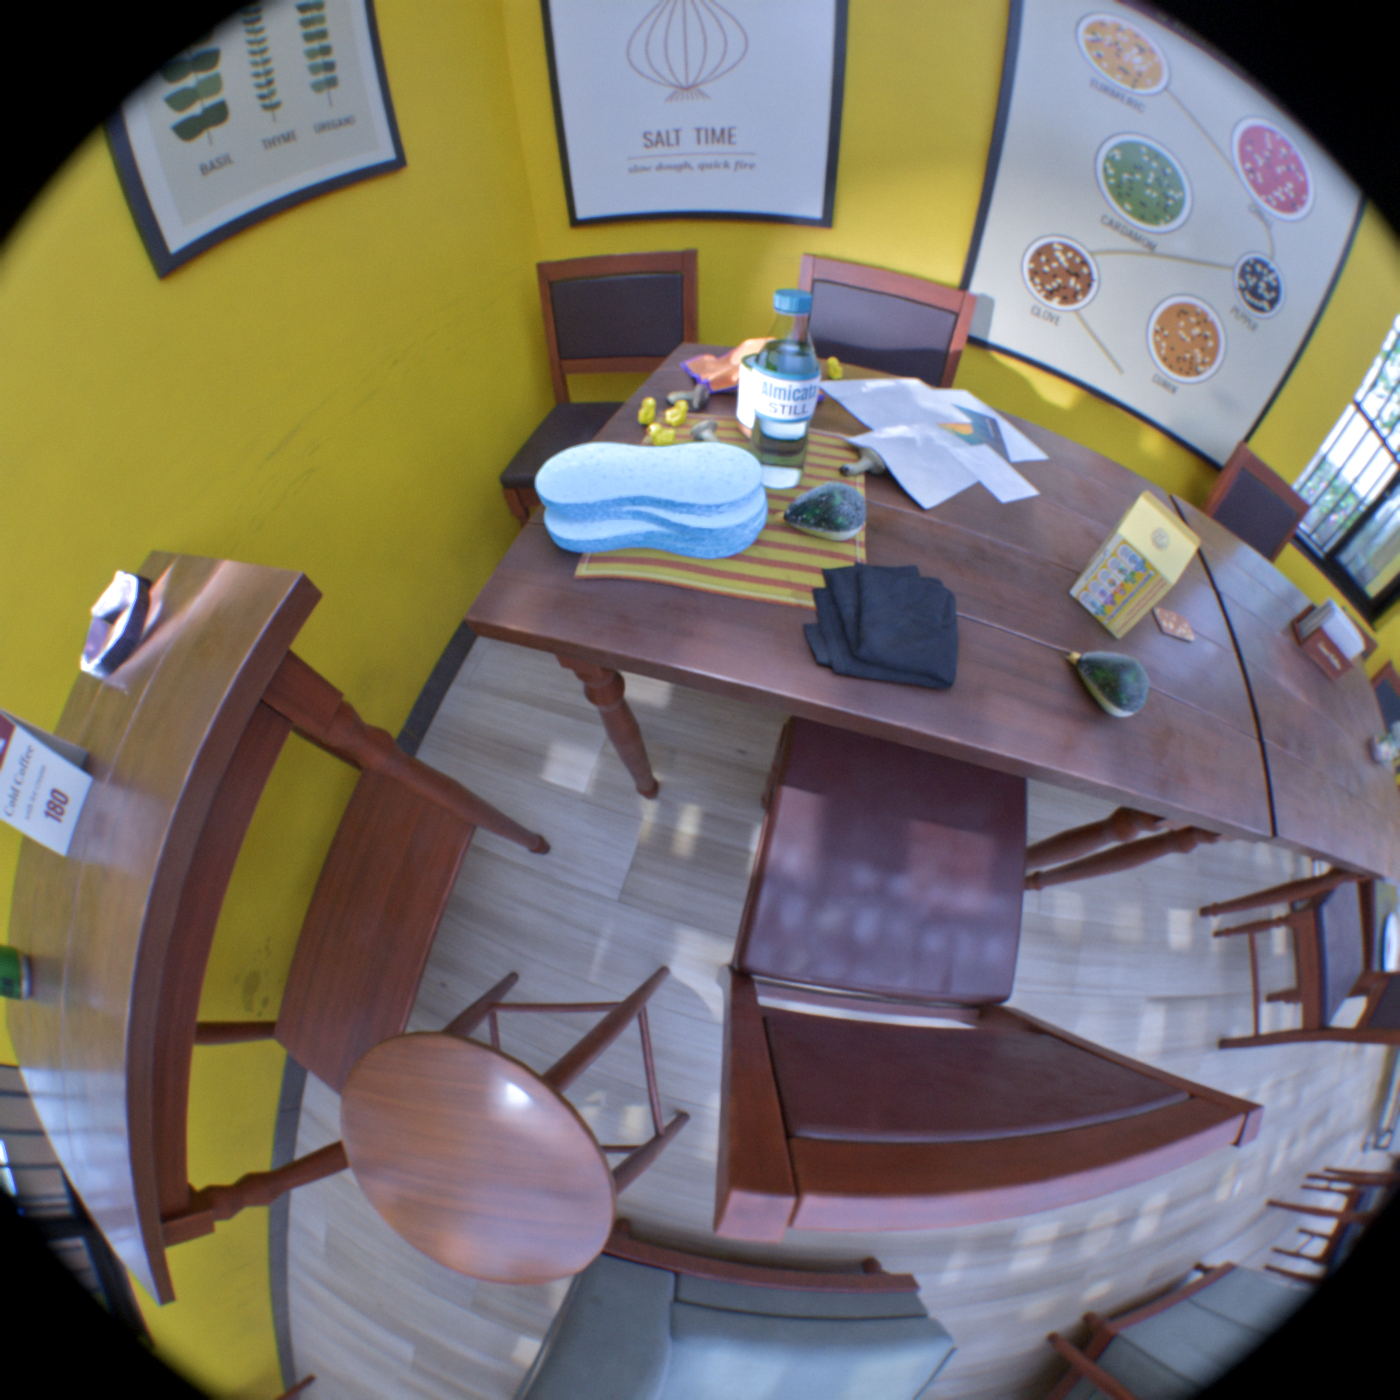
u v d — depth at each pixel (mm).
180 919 214
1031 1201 112
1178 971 799
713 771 1140
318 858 855
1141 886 934
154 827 179
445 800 613
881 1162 158
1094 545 459
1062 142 260
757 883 596
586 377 1290
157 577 307
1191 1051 668
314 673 345
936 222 599
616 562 434
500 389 1035
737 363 574
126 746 208
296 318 419
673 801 1110
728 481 394
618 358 1028
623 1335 273
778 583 419
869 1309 363
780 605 409
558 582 428
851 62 276
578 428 1060
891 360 893
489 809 744
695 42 276
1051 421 932
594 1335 260
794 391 366
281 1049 682
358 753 442
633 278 826
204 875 245
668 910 999
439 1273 506
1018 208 468
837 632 387
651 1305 359
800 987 597
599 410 1100
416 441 846
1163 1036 720
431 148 382
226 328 308
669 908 1001
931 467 508
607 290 857
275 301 360
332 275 427
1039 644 390
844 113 411
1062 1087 222
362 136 237
